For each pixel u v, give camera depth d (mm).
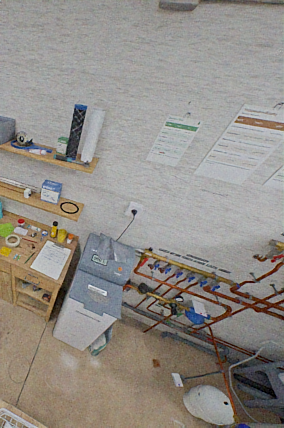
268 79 623
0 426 742
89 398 1366
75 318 1218
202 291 1297
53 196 1144
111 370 1511
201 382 1516
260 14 554
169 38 651
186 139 804
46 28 761
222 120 727
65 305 1183
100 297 1077
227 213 926
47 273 1191
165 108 771
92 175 1081
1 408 781
